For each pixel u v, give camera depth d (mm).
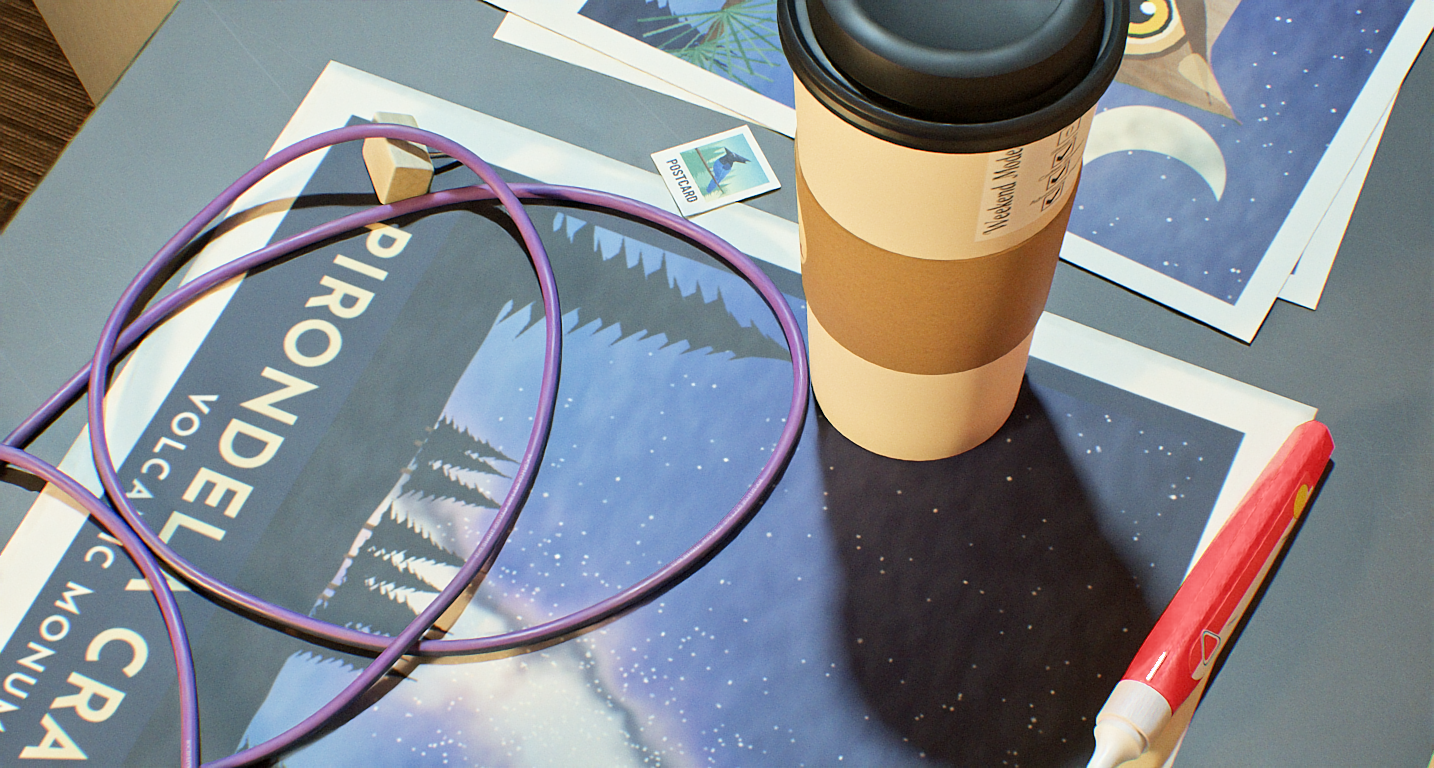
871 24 728
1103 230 906
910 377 825
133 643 827
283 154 900
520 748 811
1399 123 932
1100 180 917
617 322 887
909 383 827
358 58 941
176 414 868
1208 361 883
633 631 831
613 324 887
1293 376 880
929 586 840
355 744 811
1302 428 858
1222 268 899
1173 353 884
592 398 873
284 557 842
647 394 874
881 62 724
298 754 809
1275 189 916
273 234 903
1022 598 838
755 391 875
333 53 942
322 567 841
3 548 843
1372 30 951
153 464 858
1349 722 818
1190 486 859
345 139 899
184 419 867
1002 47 724
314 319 887
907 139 730
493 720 816
